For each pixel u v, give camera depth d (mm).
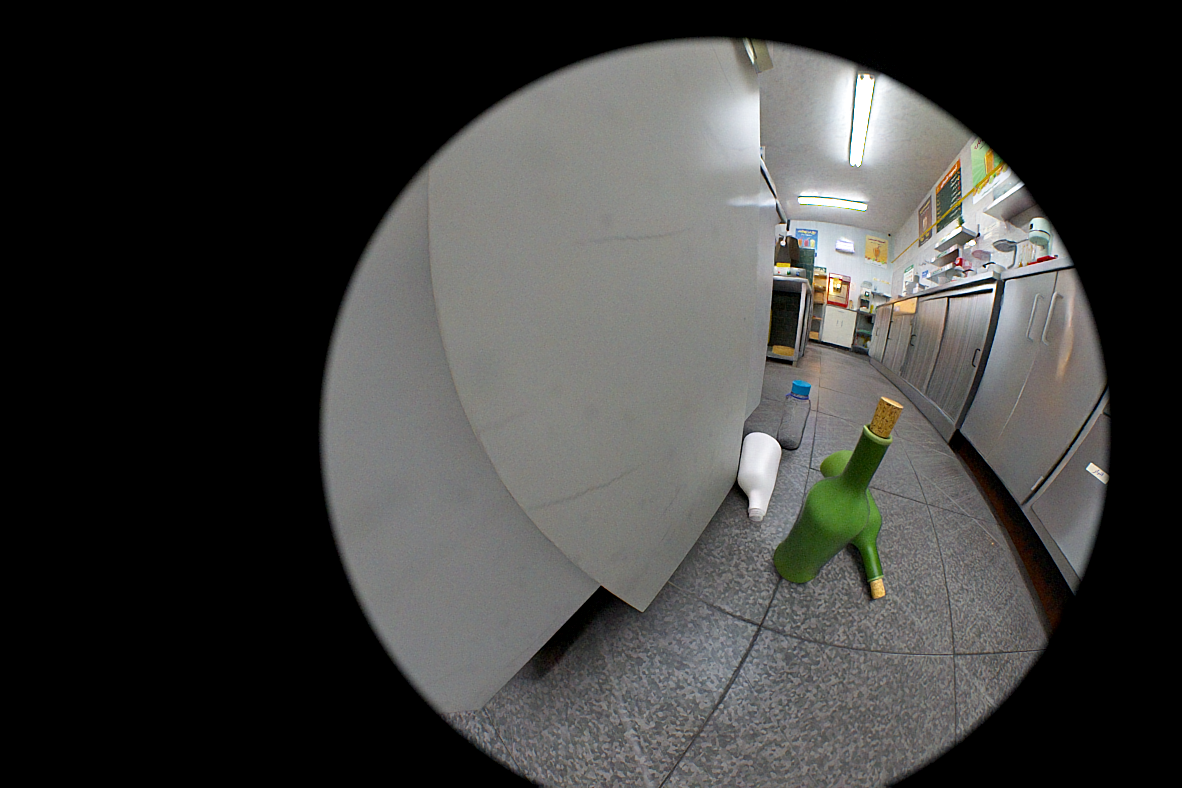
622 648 162
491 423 52
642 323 114
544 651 117
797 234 2871
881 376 1712
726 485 404
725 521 375
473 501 58
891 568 247
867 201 1290
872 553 247
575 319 75
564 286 62
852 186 1109
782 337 1962
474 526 57
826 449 583
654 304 116
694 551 318
